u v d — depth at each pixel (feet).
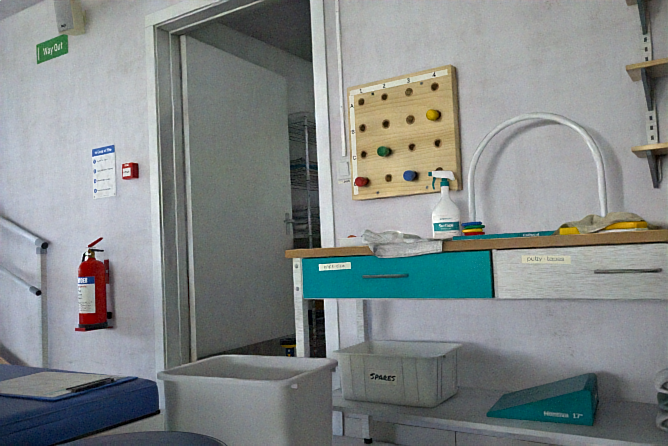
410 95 7.761
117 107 11.295
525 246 5.465
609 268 5.101
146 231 10.785
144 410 4.536
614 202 6.575
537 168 7.031
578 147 6.788
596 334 6.650
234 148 12.162
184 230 10.959
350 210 8.430
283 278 13.389
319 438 4.827
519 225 7.132
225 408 4.589
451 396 6.904
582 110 6.773
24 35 13.052
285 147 13.817
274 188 13.315
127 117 11.131
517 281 5.521
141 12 10.963
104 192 11.442
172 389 4.825
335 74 8.613
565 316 6.830
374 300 8.192
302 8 13.604
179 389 4.792
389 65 8.133
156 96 10.671
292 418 4.469
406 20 8.006
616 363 6.536
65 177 12.155
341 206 8.514
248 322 12.183
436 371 6.464
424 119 7.647
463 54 7.558
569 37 6.866
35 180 12.736
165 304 10.478
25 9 13.045
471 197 6.984
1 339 13.332
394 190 7.863
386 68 8.158
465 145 7.519
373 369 6.734
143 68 10.909
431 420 6.081
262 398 4.434
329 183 8.579
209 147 11.492
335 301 8.485
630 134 6.503
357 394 6.862
